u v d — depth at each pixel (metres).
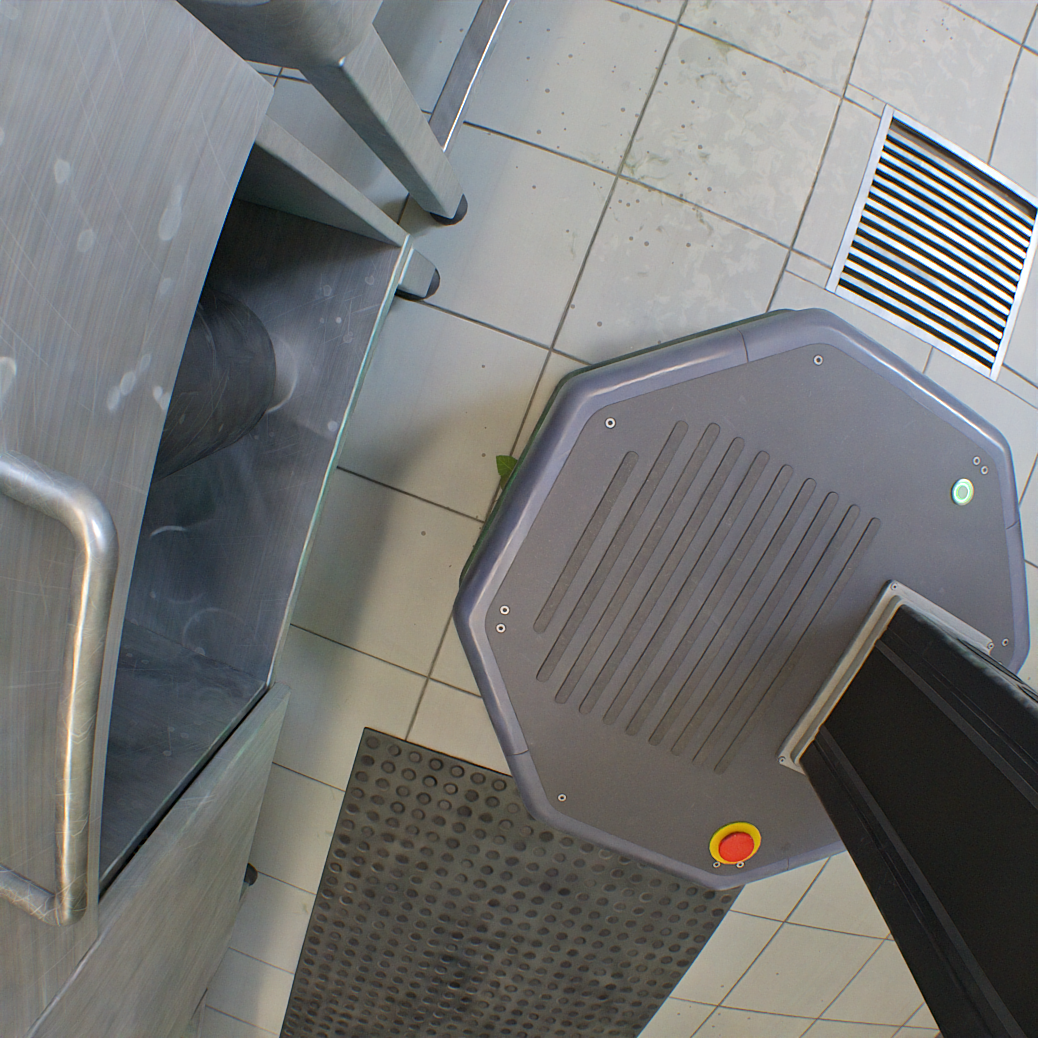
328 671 0.849
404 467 0.787
